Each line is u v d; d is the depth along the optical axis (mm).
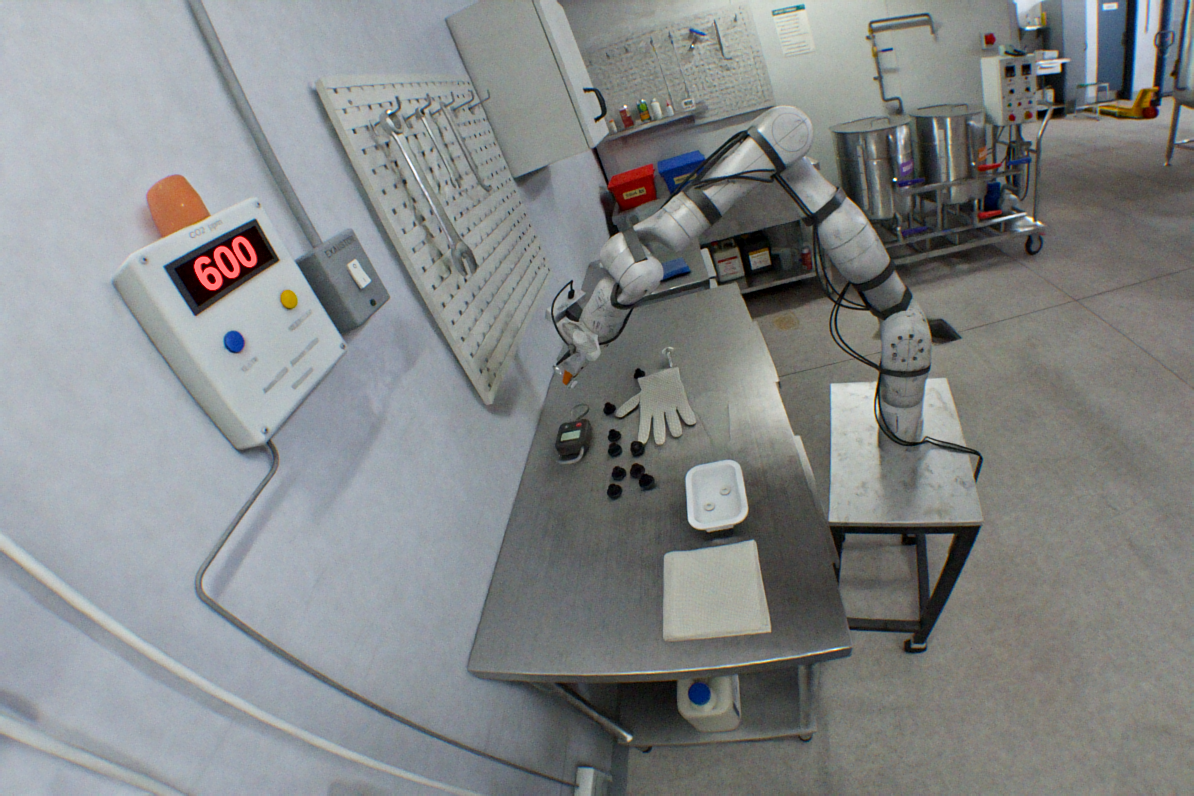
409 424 669
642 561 694
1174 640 632
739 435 849
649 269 645
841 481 847
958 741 773
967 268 2431
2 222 181
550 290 1445
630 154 2917
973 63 2178
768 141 583
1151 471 994
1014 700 776
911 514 719
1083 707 663
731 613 562
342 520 494
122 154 281
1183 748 467
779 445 791
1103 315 1626
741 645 523
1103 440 1189
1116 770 520
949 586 779
